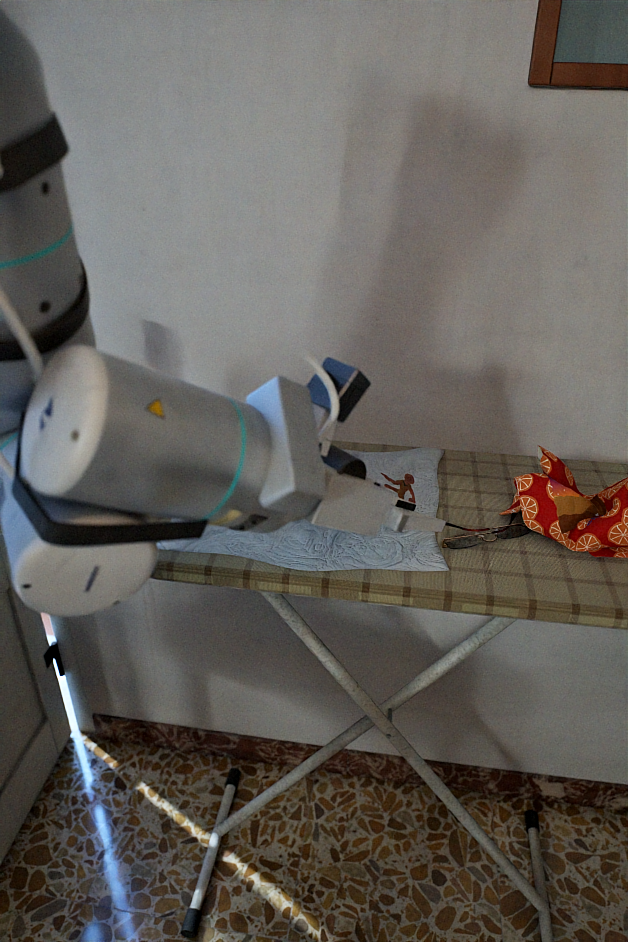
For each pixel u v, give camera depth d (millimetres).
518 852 1334
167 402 414
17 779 1332
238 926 1205
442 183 878
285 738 1480
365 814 1408
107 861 1308
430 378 1015
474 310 954
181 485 428
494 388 1007
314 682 1377
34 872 1284
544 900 1217
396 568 742
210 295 1004
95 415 376
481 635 976
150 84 873
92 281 1022
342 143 873
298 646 1334
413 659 1303
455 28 790
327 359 551
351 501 555
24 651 1350
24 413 477
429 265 933
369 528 584
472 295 944
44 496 444
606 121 813
